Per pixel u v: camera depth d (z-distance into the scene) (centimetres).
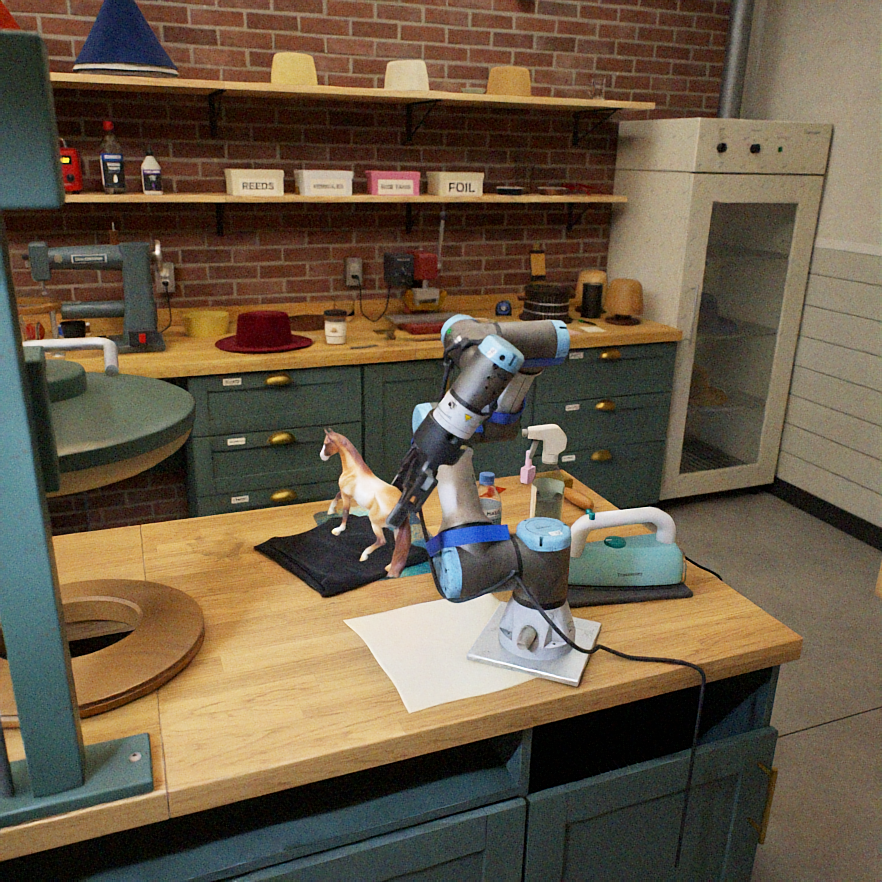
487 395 110.6
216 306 337.3
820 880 190.8
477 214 366.4
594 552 153.5
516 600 133.5
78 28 290.1
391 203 350.7
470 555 125.5
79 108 297.8
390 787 131.5
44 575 92.6
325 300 353.6
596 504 195.0
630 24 364.8
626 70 370.6
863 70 337.6
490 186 364.4
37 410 92.7
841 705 252.5
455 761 137.4
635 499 368.2
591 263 395.5
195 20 302.5
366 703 122.7
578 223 386.3
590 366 337.9
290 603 149.4
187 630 134.4
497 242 374.4
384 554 165.6
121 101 302.1
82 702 117.4
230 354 288.2
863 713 249.1
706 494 409.9
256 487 300.2
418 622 144.1
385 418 311.3
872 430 351.3
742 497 407.2
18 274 307.4
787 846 200.1
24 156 78.7
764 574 331.7
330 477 309.8
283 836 121.6
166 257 324.6
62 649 96.2
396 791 130.7
